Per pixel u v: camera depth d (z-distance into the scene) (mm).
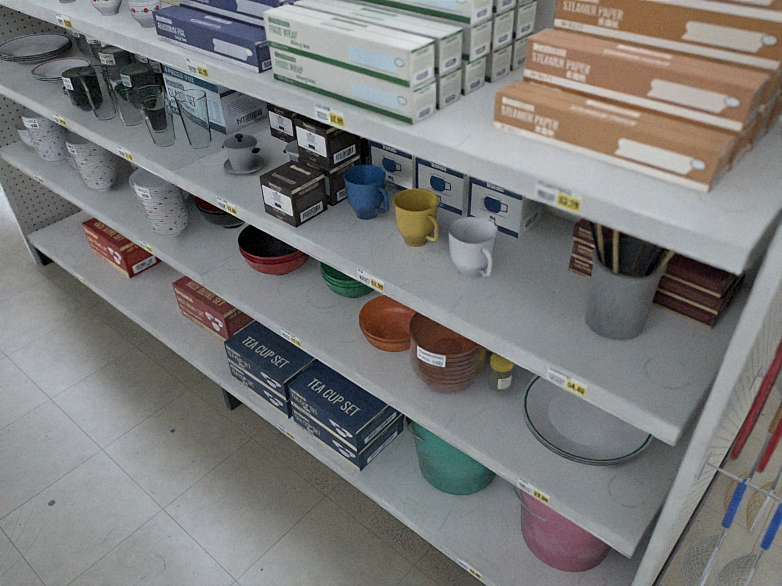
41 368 2156
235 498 1751
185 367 2142
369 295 1613
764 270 668
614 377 970
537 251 1224
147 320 2100
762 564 1569
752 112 801
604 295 990
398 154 1358
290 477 1798
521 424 1286
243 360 1764
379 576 1571
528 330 1055
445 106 1011
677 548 1530
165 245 1808
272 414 1780
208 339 2022
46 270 2584
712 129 819
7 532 1690
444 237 1269
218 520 1701
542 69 933
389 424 1647
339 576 1574
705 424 815
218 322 1954
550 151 891
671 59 844
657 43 879
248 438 1907
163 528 1687
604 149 853
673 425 898
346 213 1346
